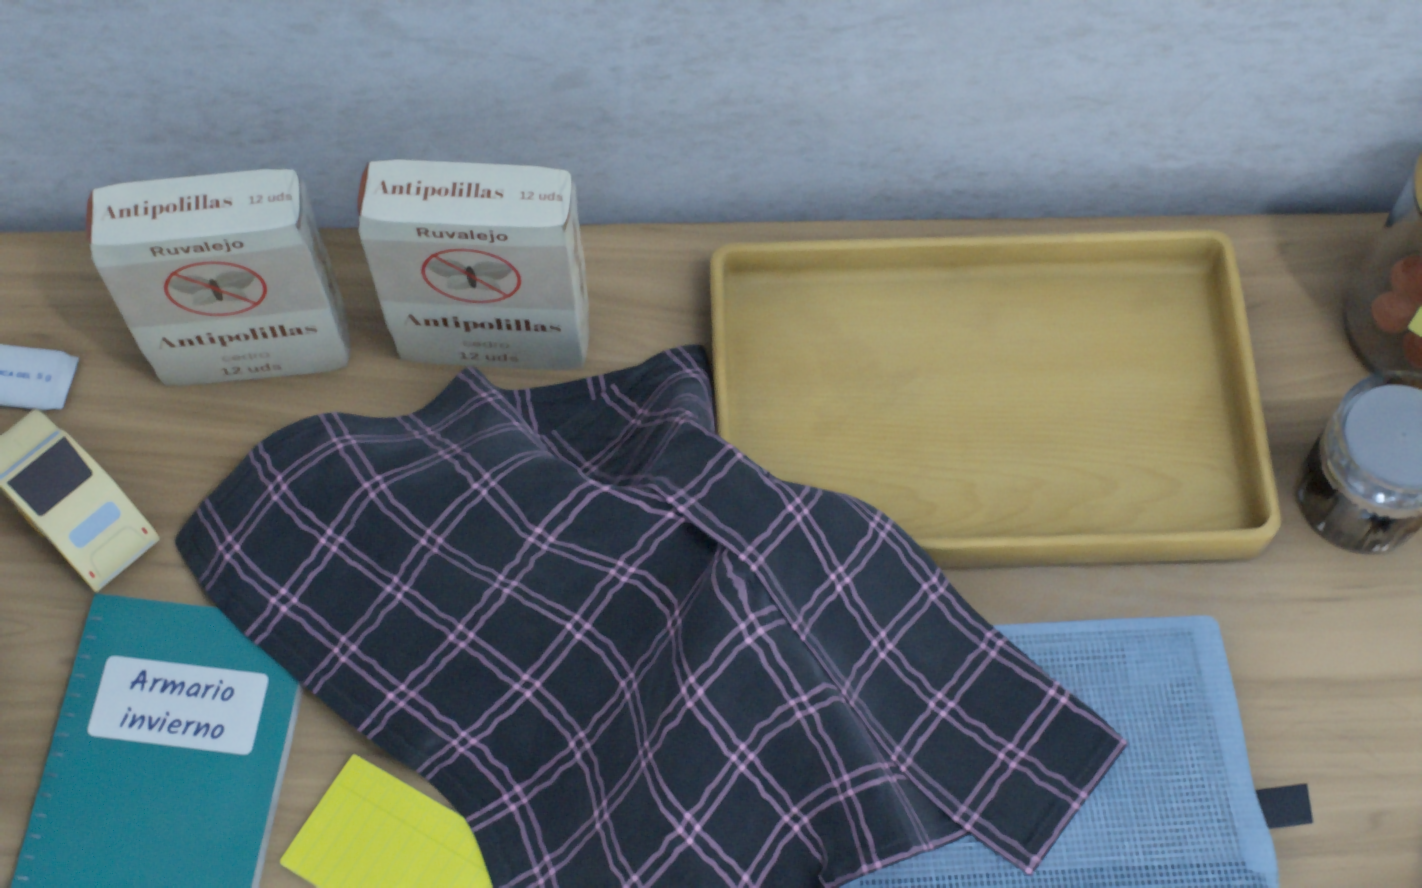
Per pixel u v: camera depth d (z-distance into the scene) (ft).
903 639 2.895
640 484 2.814
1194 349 3.190
